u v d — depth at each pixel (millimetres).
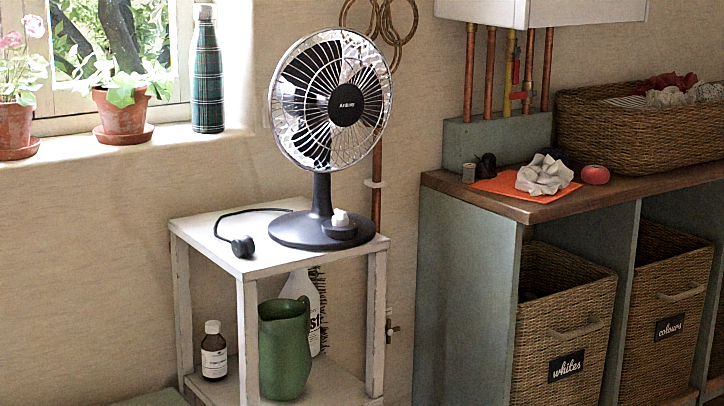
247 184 1873
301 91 1608
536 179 1977
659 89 2331
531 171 1969
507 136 2173
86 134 1815
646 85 2361
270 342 1707
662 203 2523
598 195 1971
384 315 1727
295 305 1777
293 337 1710
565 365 2115
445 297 2131
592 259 2249
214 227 1709
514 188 2001
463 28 2099
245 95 1850
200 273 1864
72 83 1699
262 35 1801
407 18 1998
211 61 1790
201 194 1817
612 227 2177
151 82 1766
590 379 2207
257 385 1594
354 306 2132
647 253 2564
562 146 2275
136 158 1715
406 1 1984
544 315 2026
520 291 2401
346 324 2132
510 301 1937
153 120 1905
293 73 1547
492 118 2144
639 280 2205
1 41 1649
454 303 2105
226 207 1858
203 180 1811
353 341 2160
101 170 1680
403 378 2292
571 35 2315
